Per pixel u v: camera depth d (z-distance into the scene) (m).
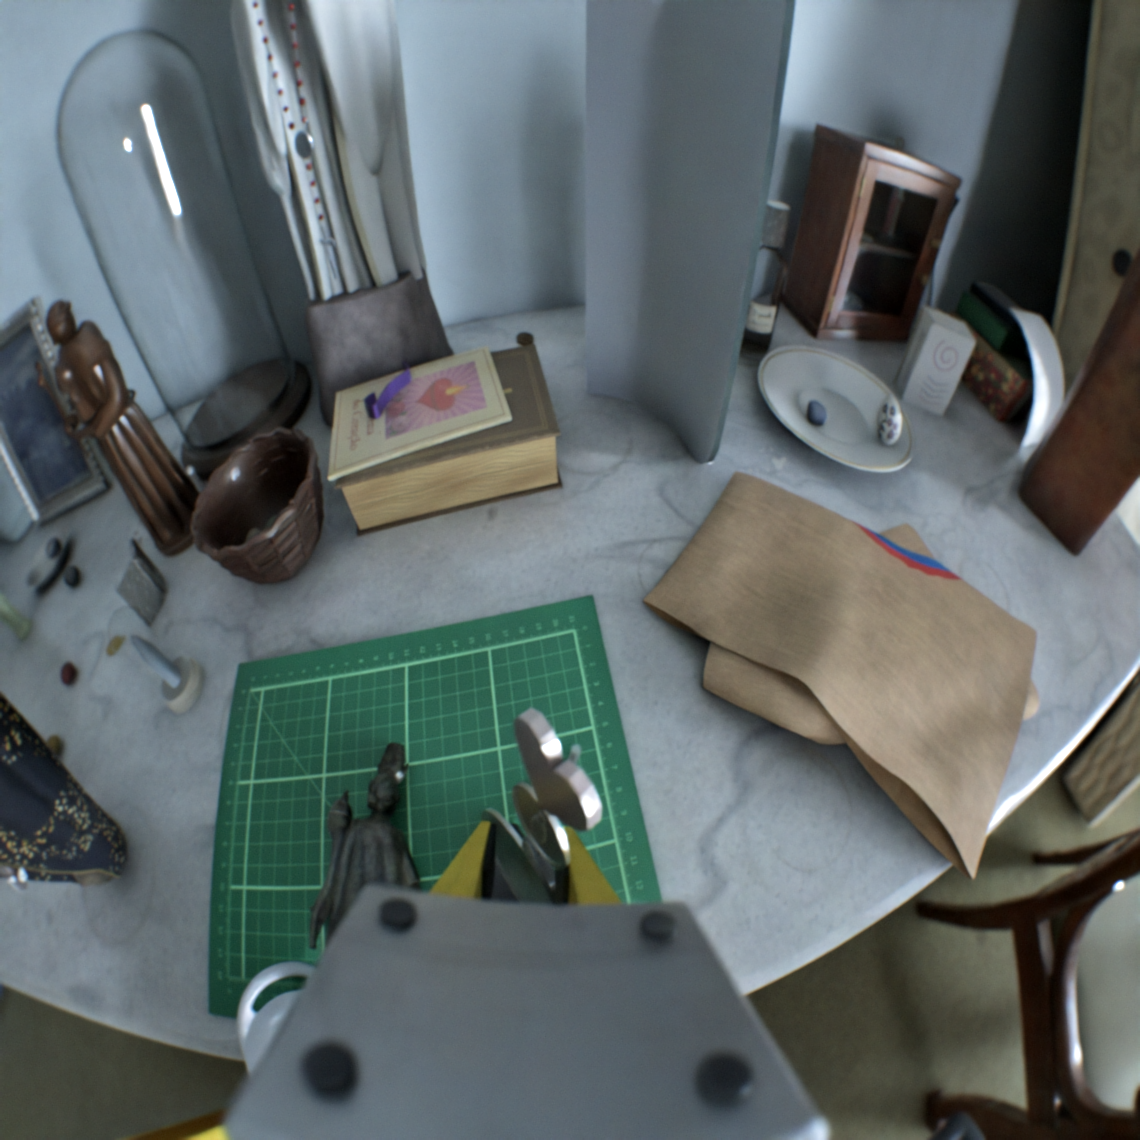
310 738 0.212
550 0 0.278
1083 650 0.230
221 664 0.235
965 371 0.428
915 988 0.649
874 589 0.238
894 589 0.238
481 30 0.285
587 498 0.312
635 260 0.293
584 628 0.253
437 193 0.379
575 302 0.497
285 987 0.142
